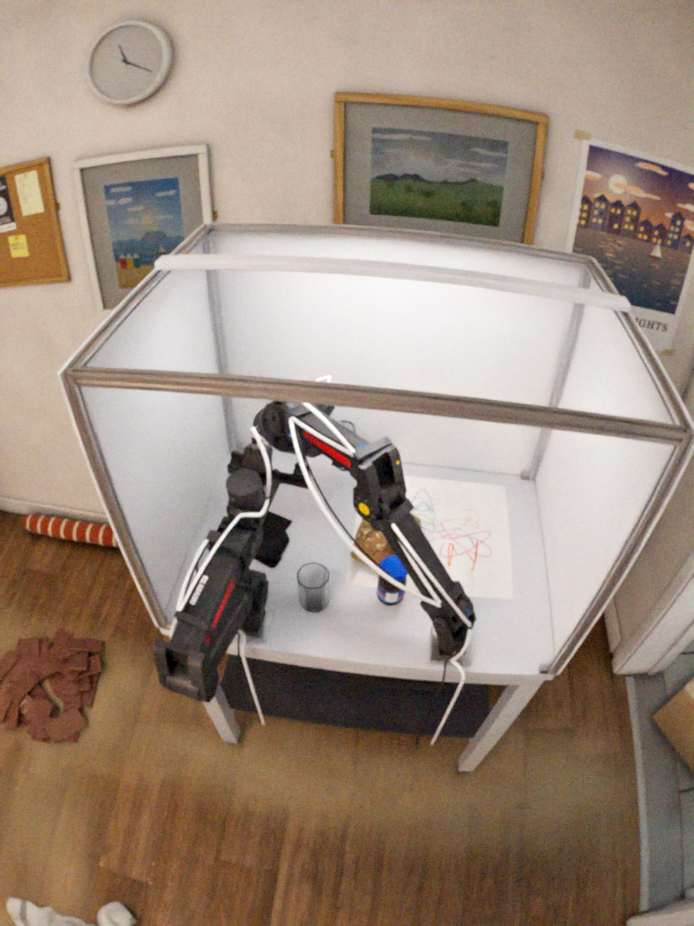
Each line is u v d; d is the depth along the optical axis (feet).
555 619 3.607
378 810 4.836
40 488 7.323
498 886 4.067
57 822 4.375
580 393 3.641
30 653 5.861
